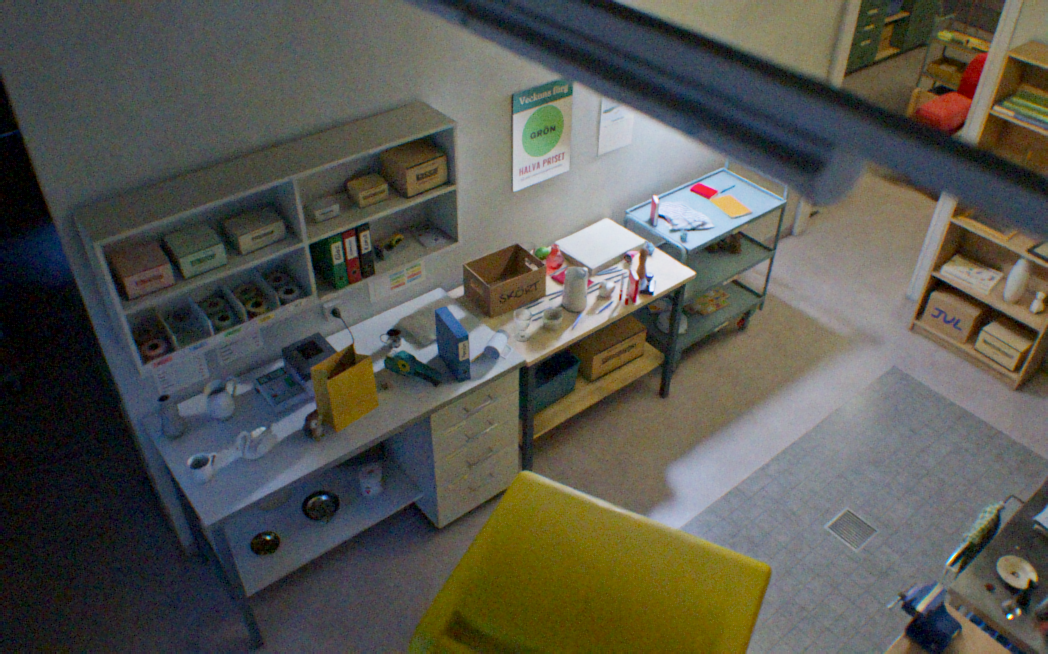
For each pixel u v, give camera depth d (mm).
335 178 3354
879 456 4466
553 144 4064
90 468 4281
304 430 3220
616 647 2177
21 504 4083
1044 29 4271
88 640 3527
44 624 3576
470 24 1495
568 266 4287
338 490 3915
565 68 1339
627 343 4519
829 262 5896
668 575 2346
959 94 6709
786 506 4193
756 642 3604
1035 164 4578
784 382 4911
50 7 2398
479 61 3534
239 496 3040
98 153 2705
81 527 3989
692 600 2285
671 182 4866
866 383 4918
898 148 967
